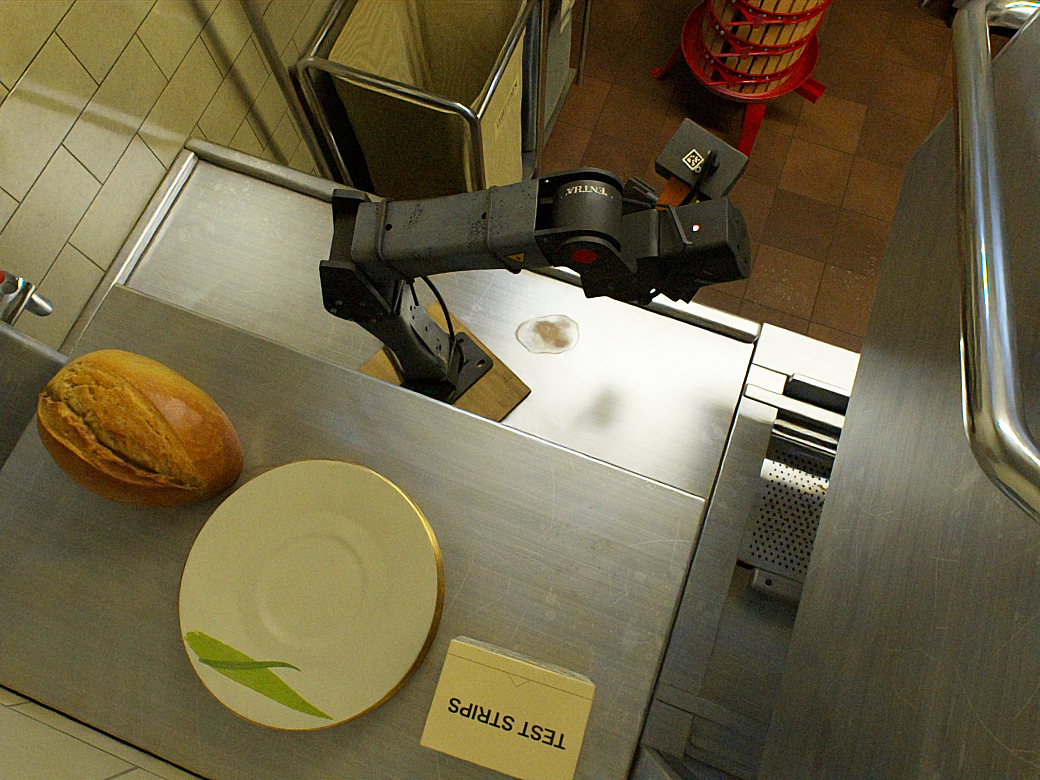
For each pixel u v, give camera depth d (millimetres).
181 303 1123
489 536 514
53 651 494
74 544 516
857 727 413
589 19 2047
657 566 506
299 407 546
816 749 453
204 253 1150
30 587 507
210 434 486
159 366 498
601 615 496
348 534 492
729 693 1042
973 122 465
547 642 491
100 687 486
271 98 1387
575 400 1065
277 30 1331
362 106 1483
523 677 415
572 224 536
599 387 1071
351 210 644
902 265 605
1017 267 418
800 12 1774
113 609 502
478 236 572
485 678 415
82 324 1091
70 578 509
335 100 1632
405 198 1810
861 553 488
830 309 2056
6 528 521
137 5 1001
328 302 680
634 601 499
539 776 399
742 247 584
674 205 620
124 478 463
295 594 482
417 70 1824
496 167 1767
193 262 1146
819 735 456
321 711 451
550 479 526
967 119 470
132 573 509
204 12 1132
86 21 930
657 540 512
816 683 486
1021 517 334
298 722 448
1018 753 285
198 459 481
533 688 413
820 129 2246
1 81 847
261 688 457
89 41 945
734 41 1904
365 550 488
